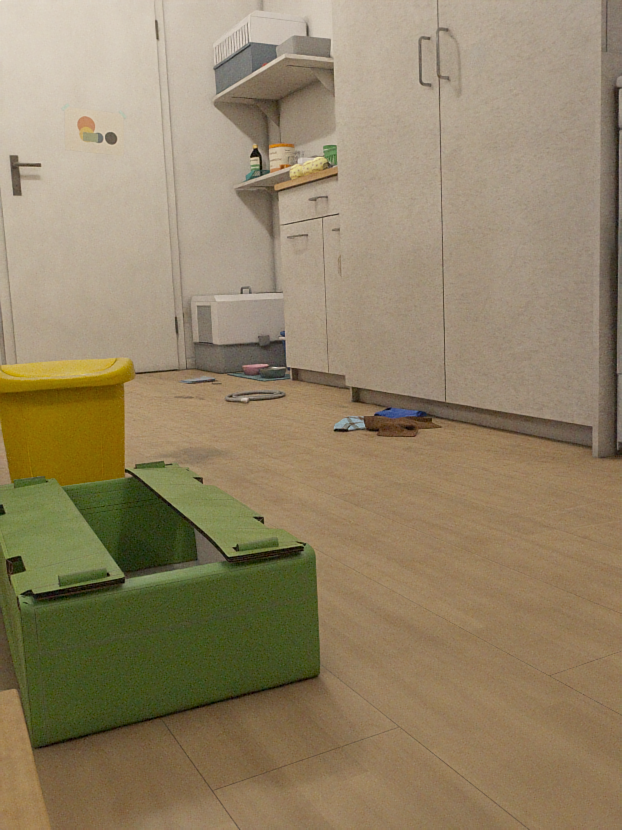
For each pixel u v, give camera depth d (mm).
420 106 2442
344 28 2762
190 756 758
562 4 1926
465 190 2302
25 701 812
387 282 2696
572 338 2008
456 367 2422
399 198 2586
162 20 4312
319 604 1108
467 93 2252
